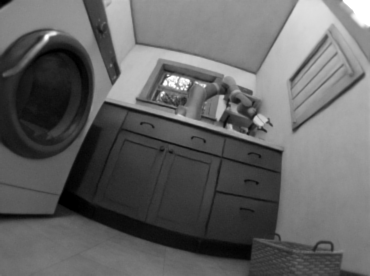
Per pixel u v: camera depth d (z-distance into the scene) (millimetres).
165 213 962
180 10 1822
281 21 1587
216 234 934
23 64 282
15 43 293
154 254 707
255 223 983
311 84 1003
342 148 641
